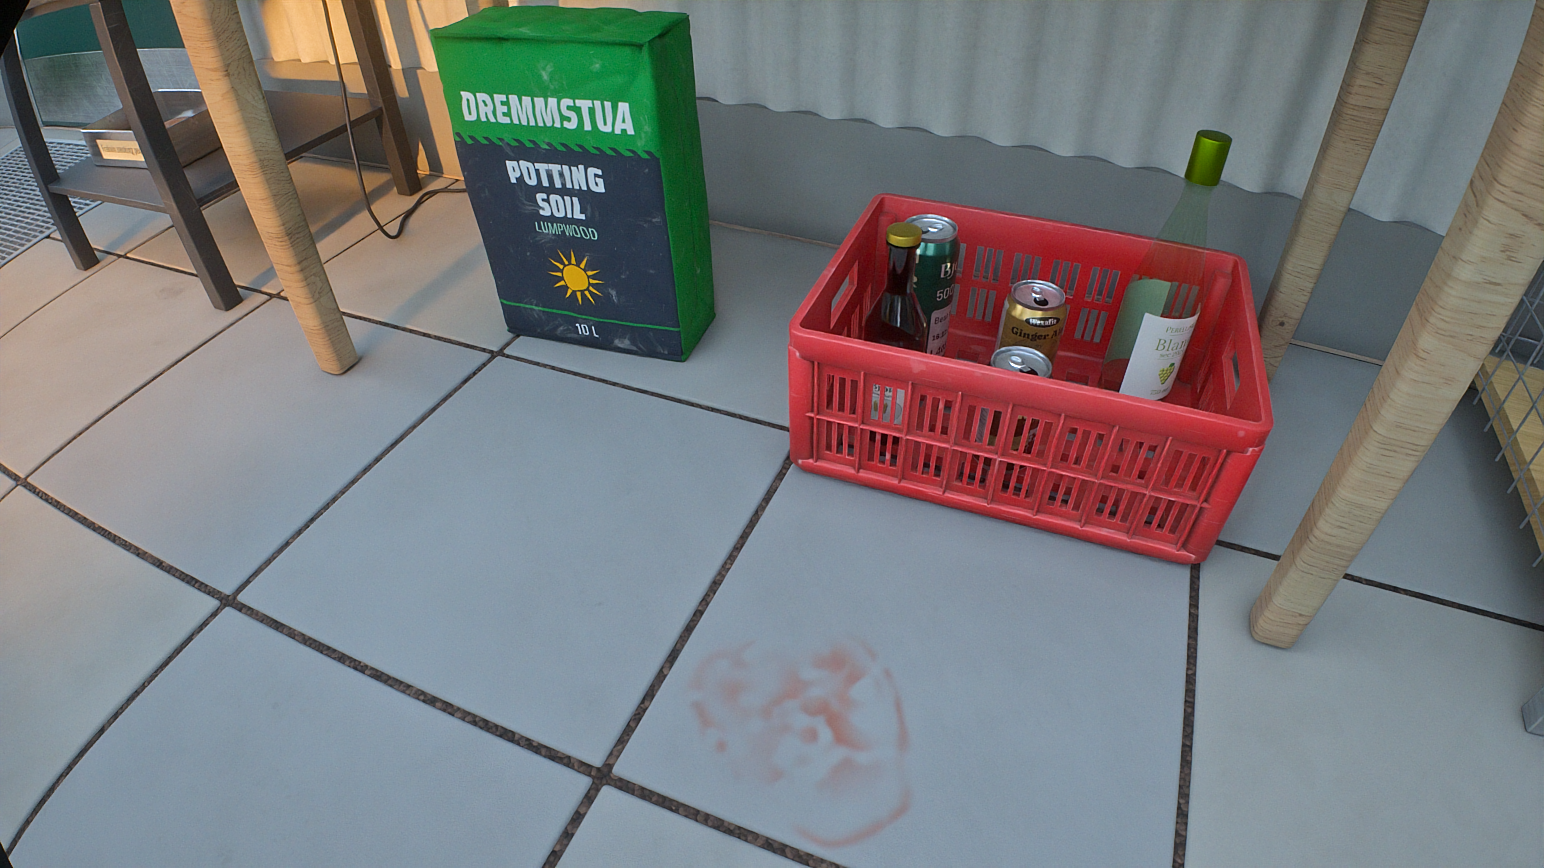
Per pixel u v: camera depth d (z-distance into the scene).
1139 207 0.949
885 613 0.657
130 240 1.160
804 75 1.009
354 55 1.239
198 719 0.561
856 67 0.977
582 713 0.584
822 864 0.509
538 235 0.839
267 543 0.698
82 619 0.620
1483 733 0.570
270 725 0.562
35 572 0.655
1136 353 0.770
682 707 0.589
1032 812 0.533
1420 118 0.768
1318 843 0.512
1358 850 0.507
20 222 1.247
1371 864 0.499
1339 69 0.782
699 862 0.506
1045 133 0.946
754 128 1.066
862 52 0.965
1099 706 0.595
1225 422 0.585
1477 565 0.701
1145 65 0.844
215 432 0.812
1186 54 0.836
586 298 0.878
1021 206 1.003
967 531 0.727
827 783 0.548
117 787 0.512
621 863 0.503
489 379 0.886
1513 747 0.559
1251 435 0.584
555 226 0.825
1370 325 0.930
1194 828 0.524
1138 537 0.692
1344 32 0.760
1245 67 0.818
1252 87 0.831
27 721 0.539
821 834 0.521
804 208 1.117
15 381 0.879
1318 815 0.528
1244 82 0.830
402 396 0.862
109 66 0.767
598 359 0.917
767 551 0.704
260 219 0.751
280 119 1.122
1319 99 0.812
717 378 0.893
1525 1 0.659
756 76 1.034
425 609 0.649
